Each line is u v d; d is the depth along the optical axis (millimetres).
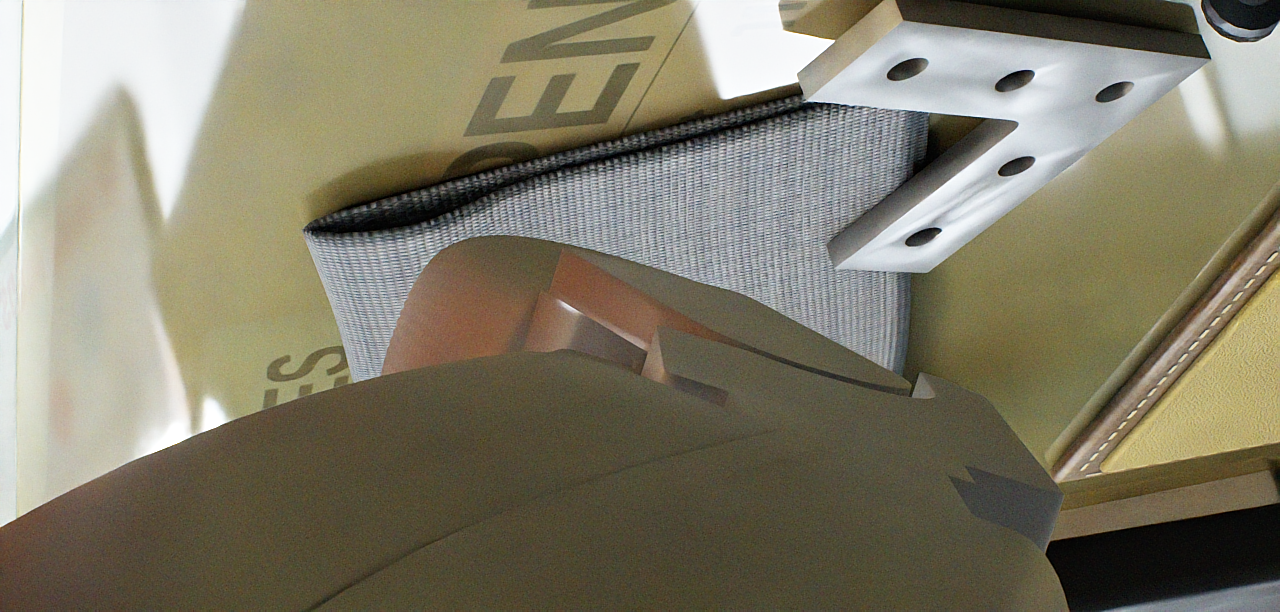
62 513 106
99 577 100
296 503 107
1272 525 645
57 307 413
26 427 469
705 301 195
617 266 199
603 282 193
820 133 414
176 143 378
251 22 355
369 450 114
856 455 151
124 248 401
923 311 497
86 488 109
